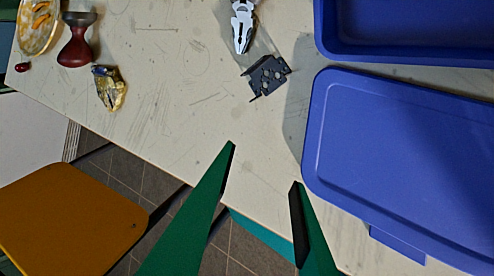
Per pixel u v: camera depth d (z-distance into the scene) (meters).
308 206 0.096
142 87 0.401
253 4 0.305
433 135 0.208
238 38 0.313
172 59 0.378
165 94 0.375
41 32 0.588
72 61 0.433
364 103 0.236
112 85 0.416
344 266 0.235
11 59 0.657
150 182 1.316
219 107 0.325
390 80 0.228
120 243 0.437
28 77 0.597
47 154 1.501
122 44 0.442
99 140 1.571
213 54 0.342
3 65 1.410
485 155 0.192
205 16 0.358
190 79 0.356
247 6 0.309
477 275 0.183
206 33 0.353
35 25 0.589
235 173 0.301
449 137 0.203
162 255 0.053
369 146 0.229
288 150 0.274
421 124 0.213
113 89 0.416
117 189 1.429
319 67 0.271
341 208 0.232
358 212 0.225
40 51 0.545
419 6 0.232
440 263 0.203
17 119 1.369
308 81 0.275
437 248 0.197
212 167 0.089
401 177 0.215
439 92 0.210
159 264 0.052
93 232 0.458
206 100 0.337
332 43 0.237
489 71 0.205
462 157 0.198
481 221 0.188
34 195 0.549
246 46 0.308
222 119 0.321
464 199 0.194
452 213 0.197
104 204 0.519
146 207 1.305
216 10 0.350
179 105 0.359
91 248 0.429
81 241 0.442
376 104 0.231
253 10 0.311
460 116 0.201
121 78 0.430
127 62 0.428
